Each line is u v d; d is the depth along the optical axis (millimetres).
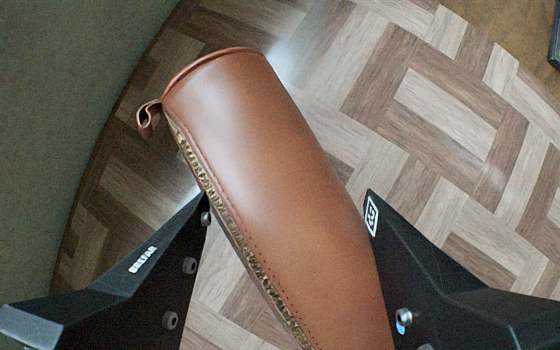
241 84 91
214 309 198
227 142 88
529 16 168
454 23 178
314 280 84
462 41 177
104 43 173
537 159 169
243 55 96
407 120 183
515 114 172
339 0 188
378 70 185
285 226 86
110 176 208
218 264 197
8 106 120
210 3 200
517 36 171
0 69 102
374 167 186
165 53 203
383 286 88
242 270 195
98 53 173
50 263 225
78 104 182
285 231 86
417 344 63
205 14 200
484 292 50
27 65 120
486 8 174
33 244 192
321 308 84
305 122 106
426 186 181
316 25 190
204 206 103
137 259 68
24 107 133
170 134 202
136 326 57
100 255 210
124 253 207
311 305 84
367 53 186
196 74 89
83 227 212
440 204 180
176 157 201
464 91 178
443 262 64
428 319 59
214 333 198
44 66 133
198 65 91
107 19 161
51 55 134
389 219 84
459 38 177
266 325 193
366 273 89
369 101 186
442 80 180
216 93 89
